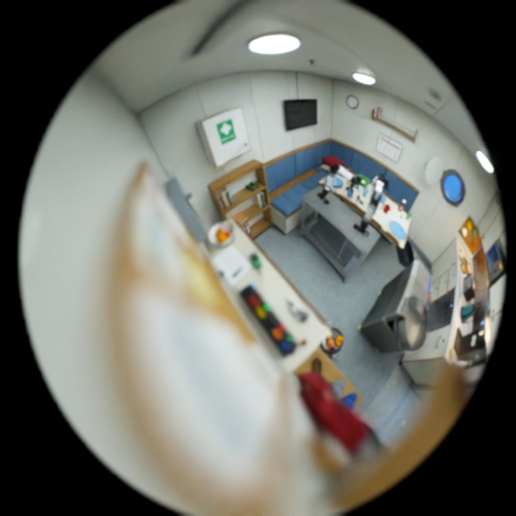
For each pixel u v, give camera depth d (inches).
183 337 5.34
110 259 2.96
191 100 30.39
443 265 38.20
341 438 5.52
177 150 40.70
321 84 48.17
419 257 63.90
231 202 66.75
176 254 11.52
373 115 44.59
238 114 39.12
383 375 40.60
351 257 65.88
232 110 36.81
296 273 77.69
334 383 34.01
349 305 63.69
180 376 3.42
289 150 74.28
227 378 6.11
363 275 69.48
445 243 38.86
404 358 36.72
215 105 37.03
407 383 31.33
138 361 2.27
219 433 2.52
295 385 25.17
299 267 79.12
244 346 13.94
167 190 25.46
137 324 3.12
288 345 26.57
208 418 2.82
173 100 26.35
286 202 80.09
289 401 12.65
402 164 49.77
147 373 2.28
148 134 28.97
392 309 34.55
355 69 16.04
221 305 17.24
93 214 2.79
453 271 25.95
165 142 35.49
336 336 57.85
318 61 18.50
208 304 12.42
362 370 46.07
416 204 53.61
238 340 13.56
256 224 94.96
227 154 48.32
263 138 60.01
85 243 2.12
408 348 23.62
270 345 31.61
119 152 6.46
